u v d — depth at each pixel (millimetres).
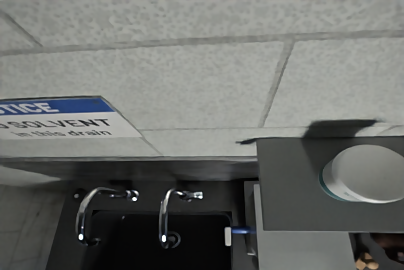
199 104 294
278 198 365
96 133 392
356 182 287
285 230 343
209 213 870
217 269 932
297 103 287
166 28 172
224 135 409
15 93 269
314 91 258
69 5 152
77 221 559
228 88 255
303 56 200
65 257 800
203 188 872
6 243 1229
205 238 989
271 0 147
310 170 381
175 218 1037
